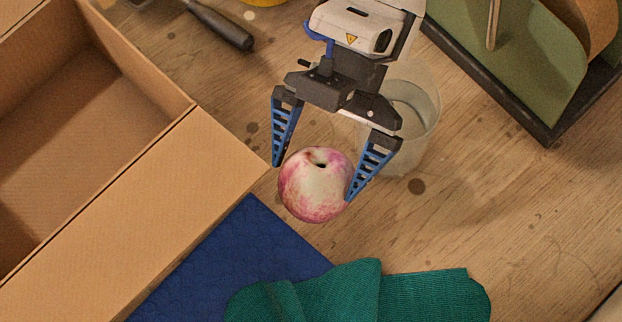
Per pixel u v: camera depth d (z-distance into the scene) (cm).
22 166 98.4
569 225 96.7
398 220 96.8
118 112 101.1
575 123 101.7
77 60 103.8
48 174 98.1
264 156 99.6
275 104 87.4
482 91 103.1
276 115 87.8
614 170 99.4
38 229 95.5
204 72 103.7
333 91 76.6
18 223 95.7
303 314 89.8
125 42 90.6
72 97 101.9
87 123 100.6
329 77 78.7
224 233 95.6
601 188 98.5
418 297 92.9
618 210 97.5
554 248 95.7
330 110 77.4
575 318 92.6
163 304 92.4
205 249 94.9
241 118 101.4
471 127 101.3
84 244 81.2
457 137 100.8
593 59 101.7
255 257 94.6
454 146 100.3
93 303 78.1
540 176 99.0
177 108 93.9
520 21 88.5
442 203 97.6
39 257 81.1
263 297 92.5
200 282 93.4
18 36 92.1
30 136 99.9
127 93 102.1
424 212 97.2
